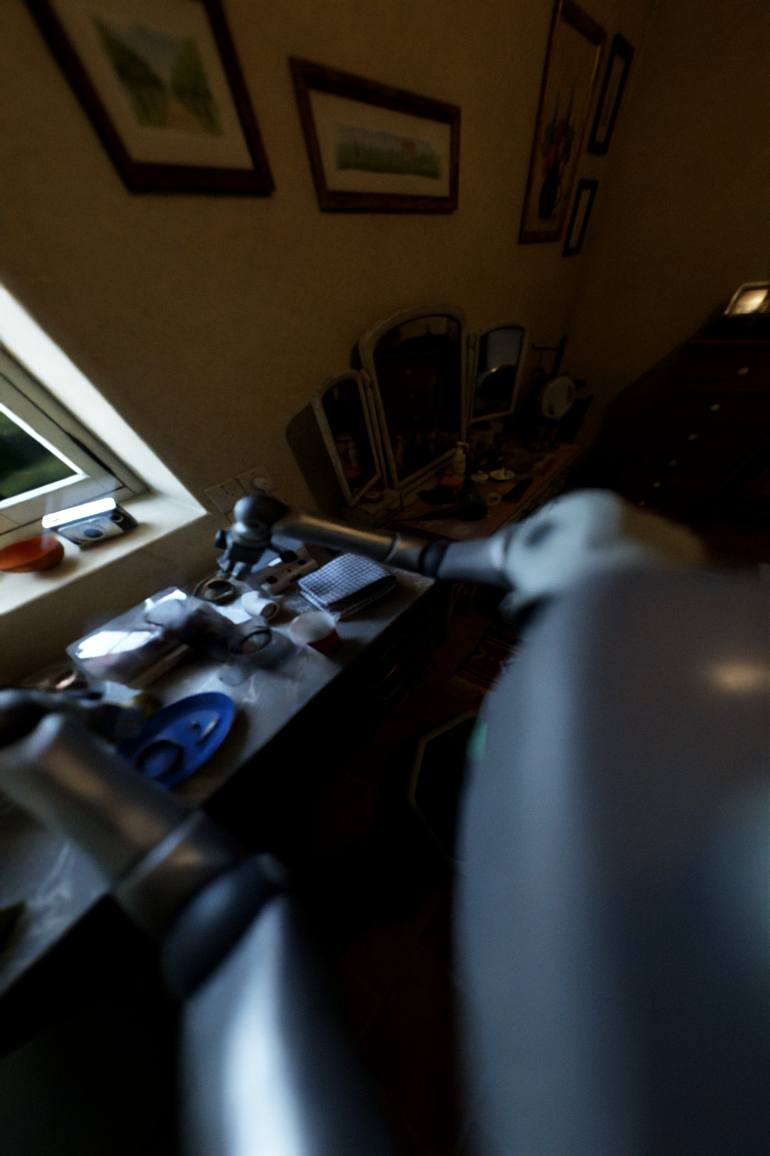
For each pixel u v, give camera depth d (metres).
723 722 0.096
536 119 0.911
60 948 0.433
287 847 1.048
